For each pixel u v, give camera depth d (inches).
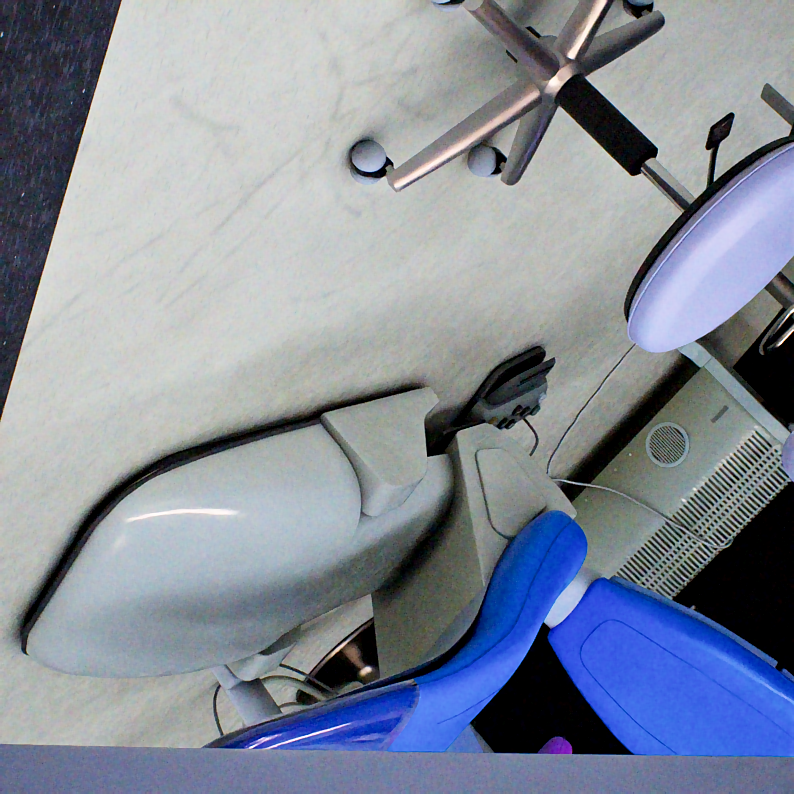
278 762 2.38
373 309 113.17
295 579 116.87
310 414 119.57
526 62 90.45
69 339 88.46
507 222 117.80
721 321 93.76
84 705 132.99
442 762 2.40
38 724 129.05
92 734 139.72
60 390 91.93
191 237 89.22
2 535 100.37
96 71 72.72
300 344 109.29
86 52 71.25
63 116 73.53
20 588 107.88
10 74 68.89
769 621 180.39
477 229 115.07
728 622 182.20
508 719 185.99
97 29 70.58
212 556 109.59
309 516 113.48
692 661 134.85
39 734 130.89
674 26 111.94
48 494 100.50
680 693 136.84
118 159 78.99
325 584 121.98
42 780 2.31
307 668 170.54
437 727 110.69
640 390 178.23
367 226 102.90
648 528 178.06
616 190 127.89
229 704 160.98
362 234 103.27
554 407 160.71
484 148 104.09
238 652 121.14
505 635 114.02
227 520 108.66
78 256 82.97
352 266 105.76
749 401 173.73
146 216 84.53
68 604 108.95
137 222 84.37
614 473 179.77
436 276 116.36
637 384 175.51
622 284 146.44
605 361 160.85
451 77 95.73
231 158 85.95
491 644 112.70
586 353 154.59
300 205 94.91
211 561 109.84
